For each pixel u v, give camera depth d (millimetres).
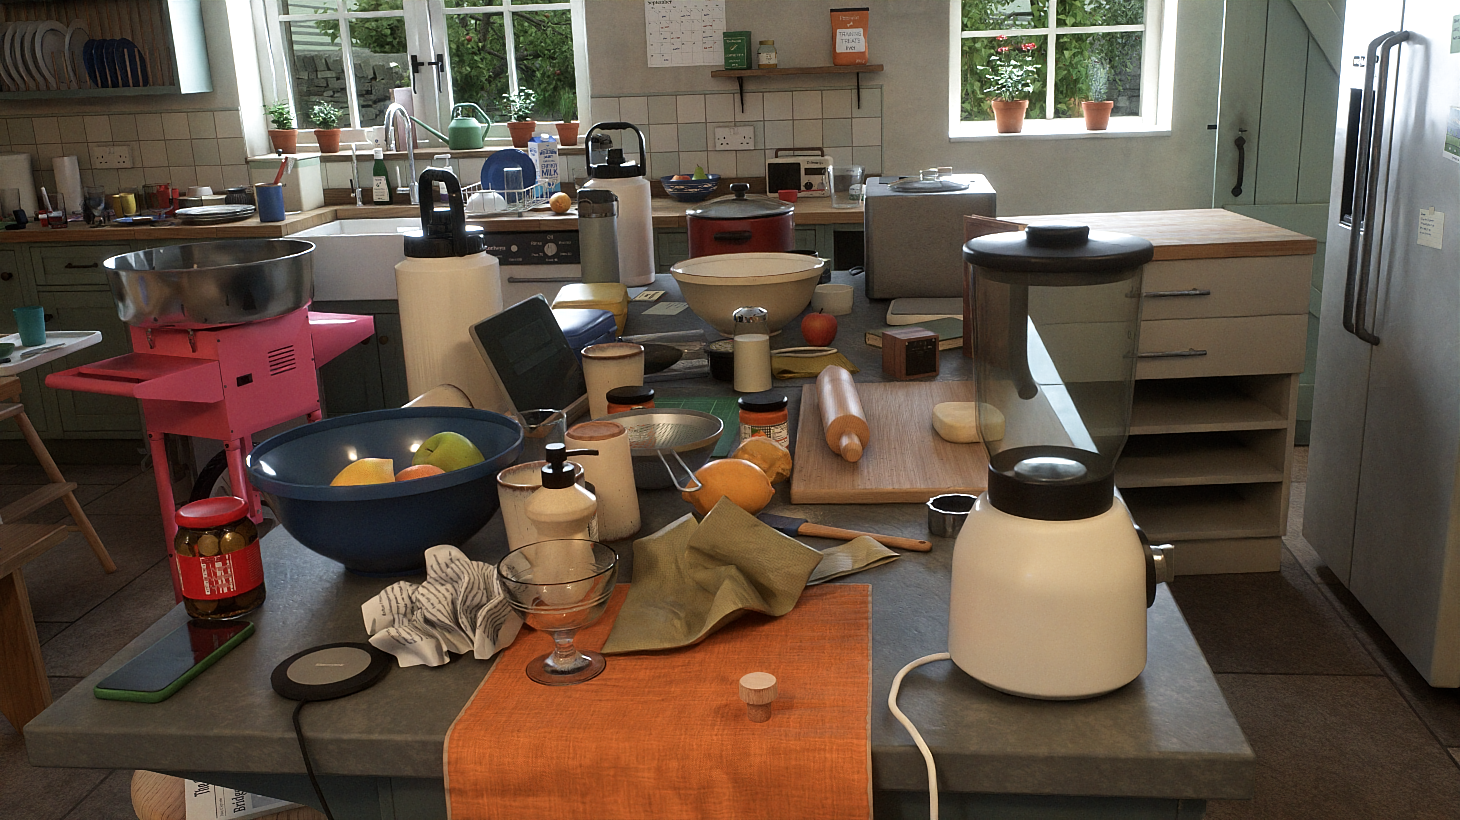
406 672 1151
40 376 4808
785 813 1007
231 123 5078
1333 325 3361
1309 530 3565
